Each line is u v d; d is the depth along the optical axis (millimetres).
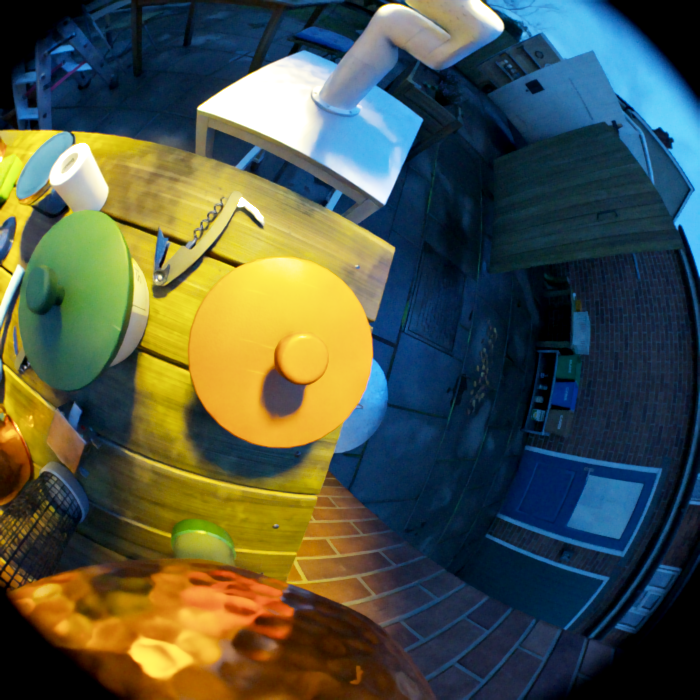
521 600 987
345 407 162
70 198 82
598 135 665
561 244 1118
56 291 61
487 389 1746
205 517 180
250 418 133
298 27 953
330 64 380
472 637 115
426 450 1433
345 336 160
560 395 1878
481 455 1767
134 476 149
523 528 1733
